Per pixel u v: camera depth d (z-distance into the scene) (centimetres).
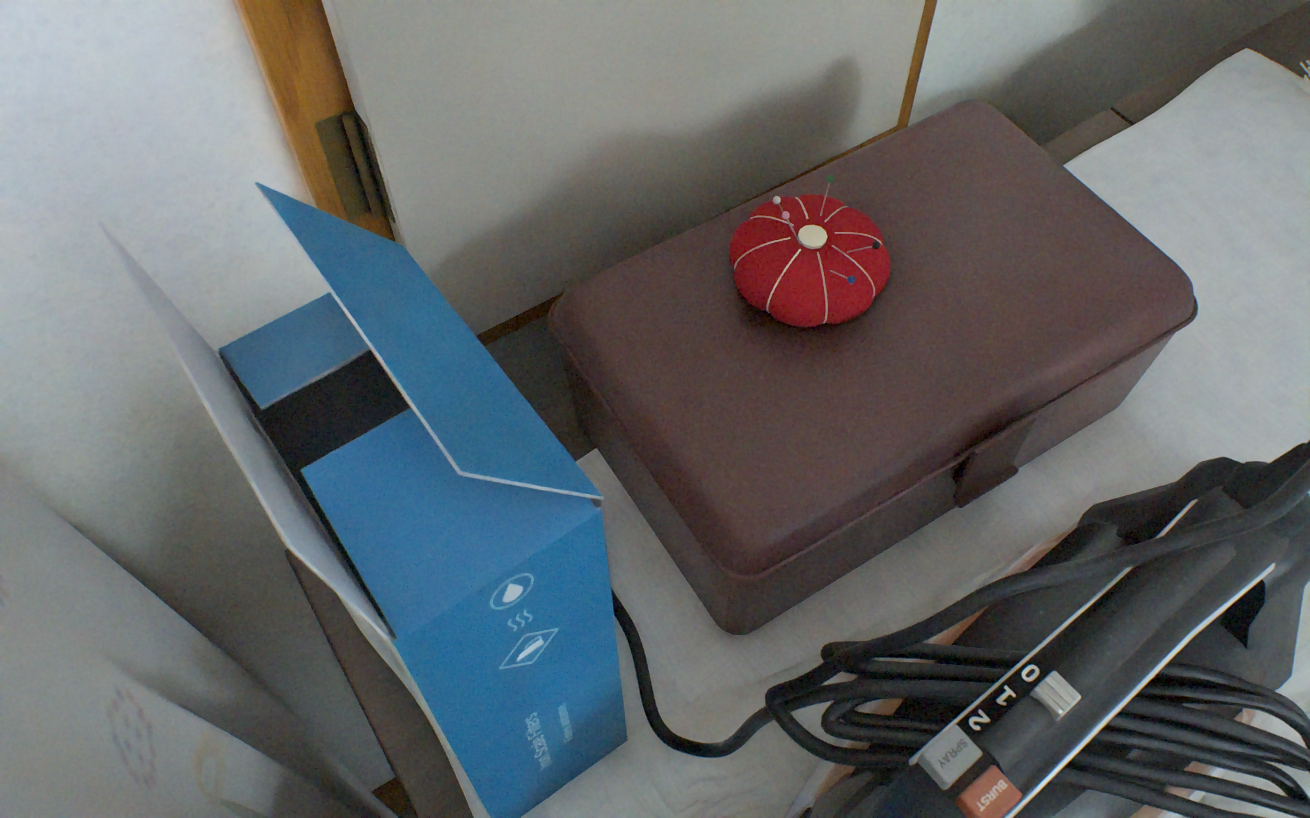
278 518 25.3
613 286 53.6
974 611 37.6
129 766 42.6
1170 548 35.4
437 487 30.9
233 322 58.0
